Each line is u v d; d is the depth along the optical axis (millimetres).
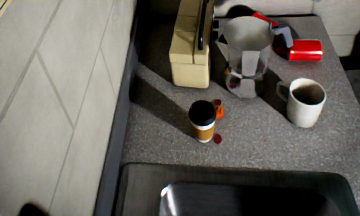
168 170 783
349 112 838
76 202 578
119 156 815
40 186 457
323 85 909
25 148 423
